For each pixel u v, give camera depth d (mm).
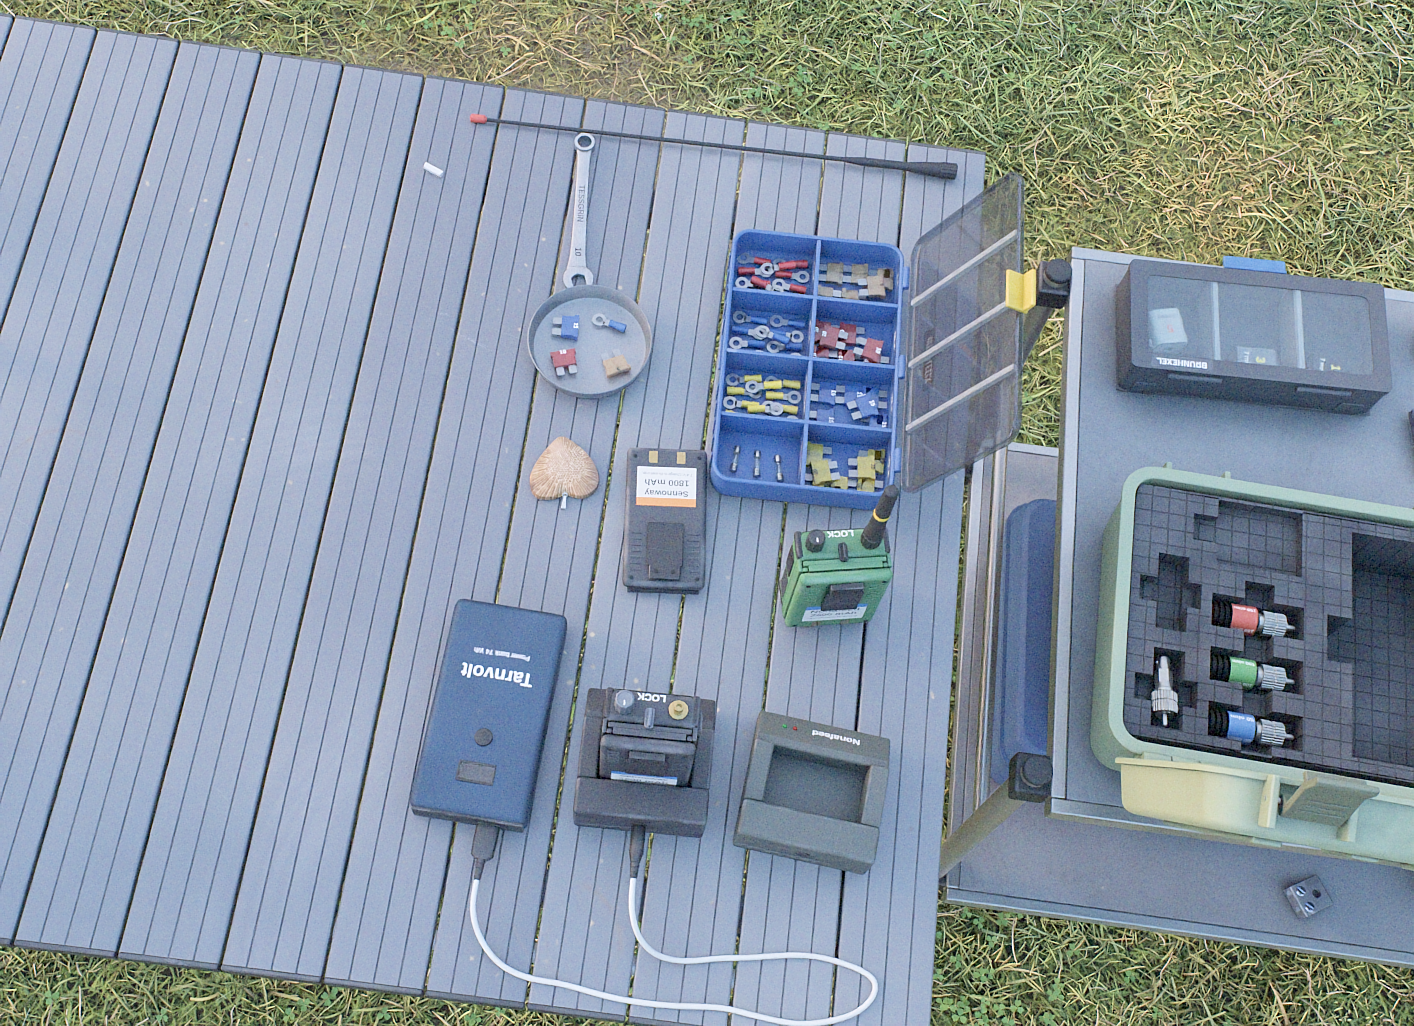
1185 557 1271
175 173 1304
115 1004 1744
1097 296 1452
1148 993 1812
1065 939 1829
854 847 1086
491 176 1321
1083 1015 1797
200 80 1338
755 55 2263
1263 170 2240
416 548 1196
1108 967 1820
